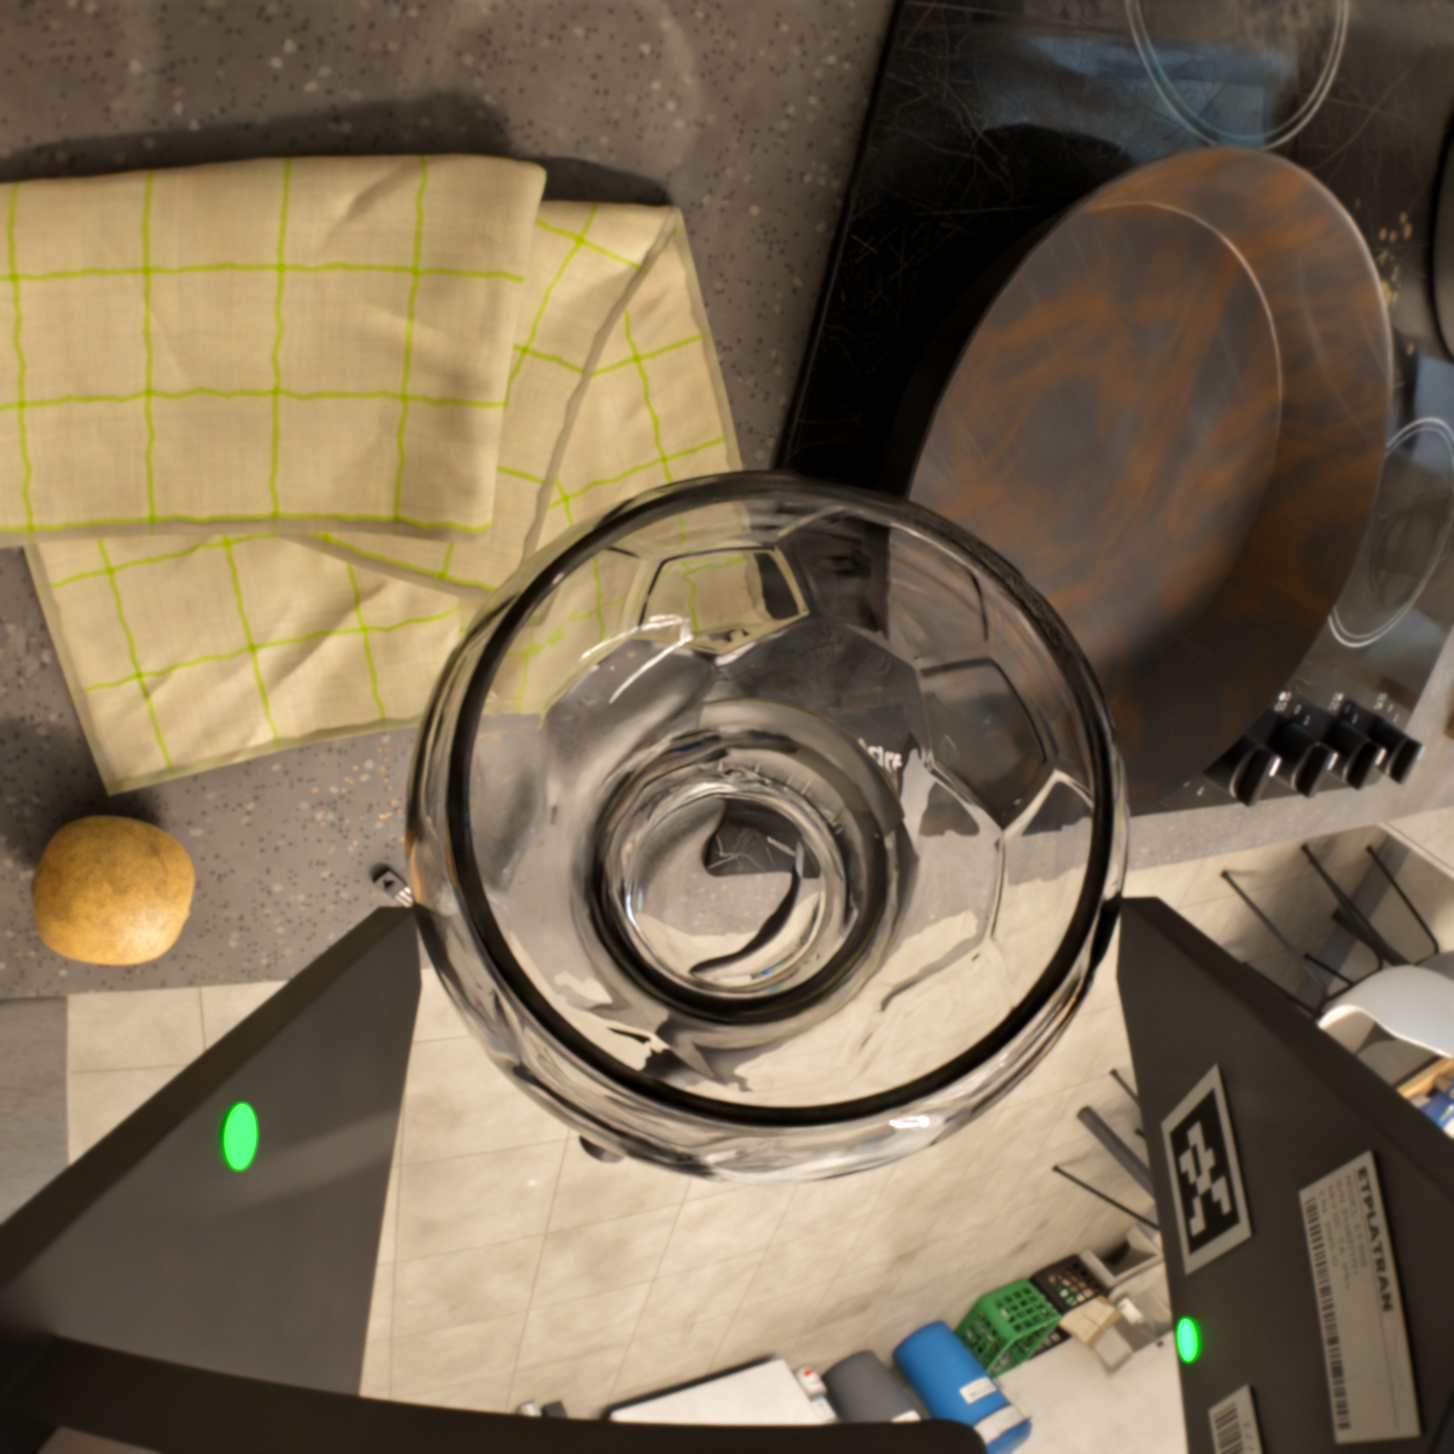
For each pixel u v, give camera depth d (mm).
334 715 308
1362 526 425
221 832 313
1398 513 526
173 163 217
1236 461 428
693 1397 2737
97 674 269
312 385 251
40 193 198
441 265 245
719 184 283
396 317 250
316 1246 84
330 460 264
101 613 262
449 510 272
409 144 241
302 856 331
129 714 279
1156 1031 101
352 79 226
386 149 239
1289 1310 66
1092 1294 3716
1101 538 411
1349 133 371
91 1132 1427
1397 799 743
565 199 266
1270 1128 74
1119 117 320
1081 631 433
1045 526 393
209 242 221
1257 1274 72
